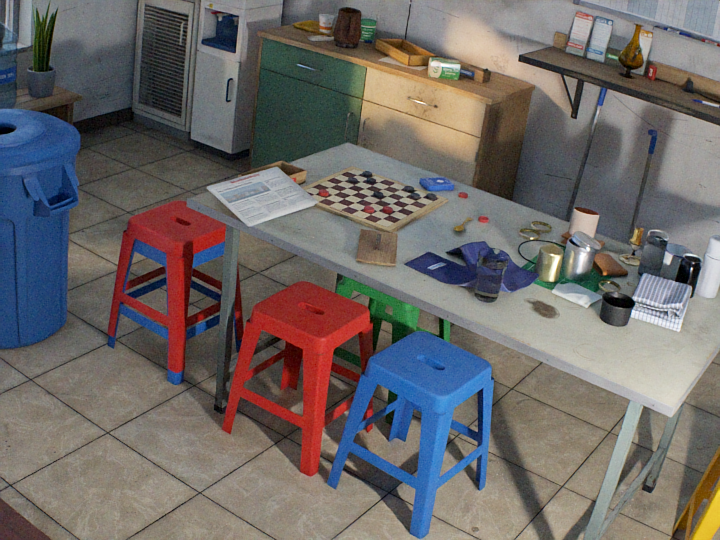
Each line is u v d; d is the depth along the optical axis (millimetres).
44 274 3250
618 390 2178
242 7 4795
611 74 3929
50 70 4604
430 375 2669
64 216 3240
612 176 4297
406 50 4590
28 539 1980
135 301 3269
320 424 2874
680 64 3943
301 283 3062
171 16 5309
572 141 4362
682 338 2412
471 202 3062
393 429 3101
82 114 5287
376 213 2862
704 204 4071
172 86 5463
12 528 2001
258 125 4856
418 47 4502
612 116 4208
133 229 3198
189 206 2823
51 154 3074
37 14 4488
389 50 4465
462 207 3015
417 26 4651
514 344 2311
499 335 2329
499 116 4183
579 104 4282
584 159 4257
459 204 3034
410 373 2667
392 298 3094
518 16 4324
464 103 4139
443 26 4568
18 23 4792
